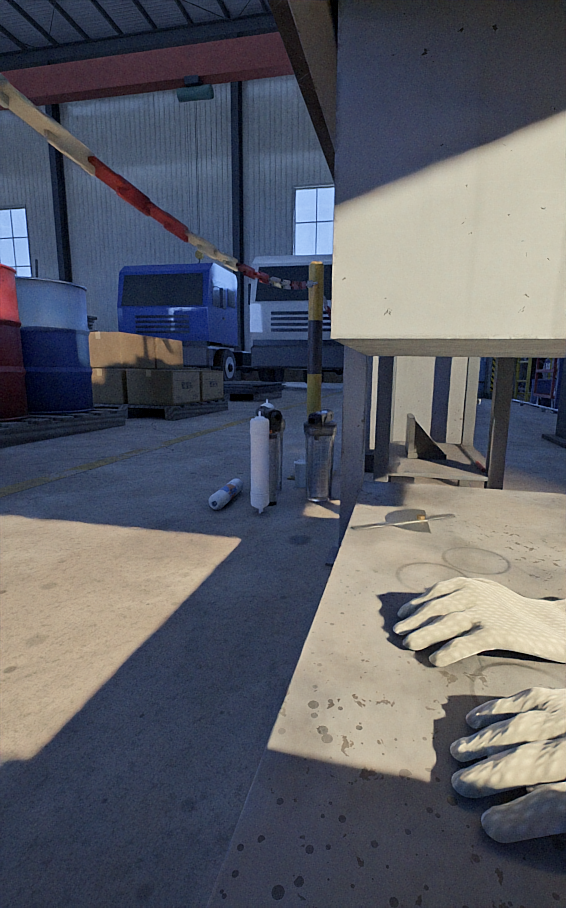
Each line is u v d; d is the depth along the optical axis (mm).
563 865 225
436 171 415
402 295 440
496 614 402
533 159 397
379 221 433
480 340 450
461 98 401
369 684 354
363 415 950
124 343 3867
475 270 423
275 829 241
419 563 581
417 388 1832
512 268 416
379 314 448
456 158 410
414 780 271
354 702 334
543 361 6761
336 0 449
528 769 255
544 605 442
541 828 230
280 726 310
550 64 383
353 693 344
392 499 873
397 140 417
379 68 410
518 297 419
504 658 389
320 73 517
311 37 462
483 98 397
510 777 254
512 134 397
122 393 3883
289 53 555
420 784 269
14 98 388
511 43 386
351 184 432
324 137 753
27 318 2825
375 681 357
